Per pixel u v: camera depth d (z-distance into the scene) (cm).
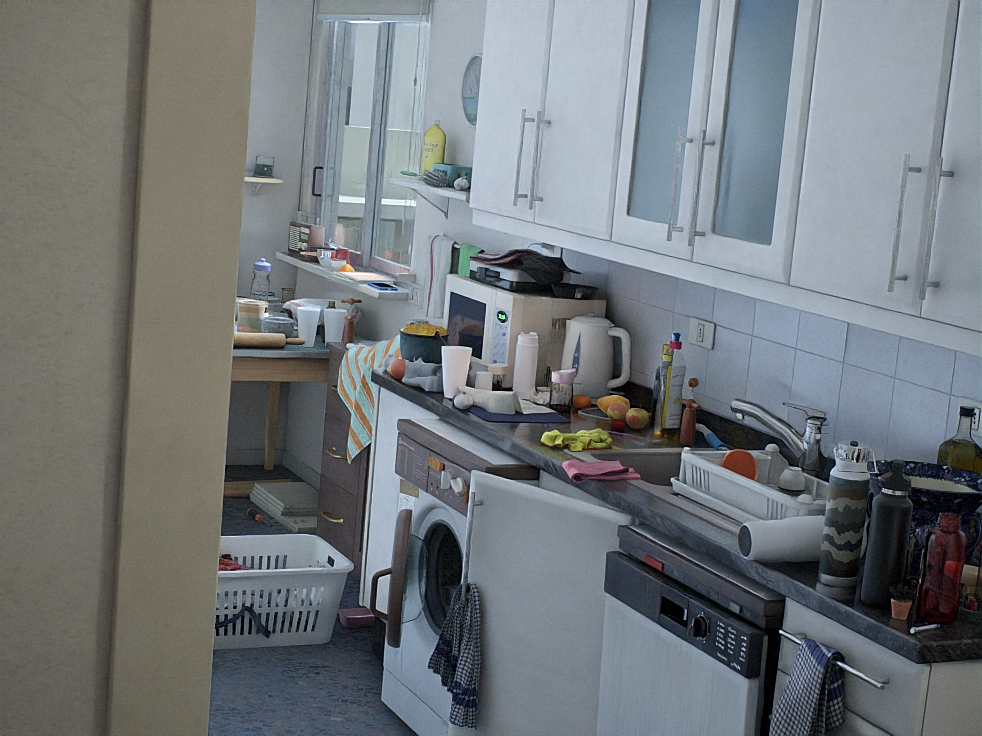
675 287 503.3
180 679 119.5
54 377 113.4
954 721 317.2
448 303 560.1
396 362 529.4
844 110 375.1
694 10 431.3
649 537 393.3
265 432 806.0
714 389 484.3
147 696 118.7
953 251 343.2
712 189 421.5
